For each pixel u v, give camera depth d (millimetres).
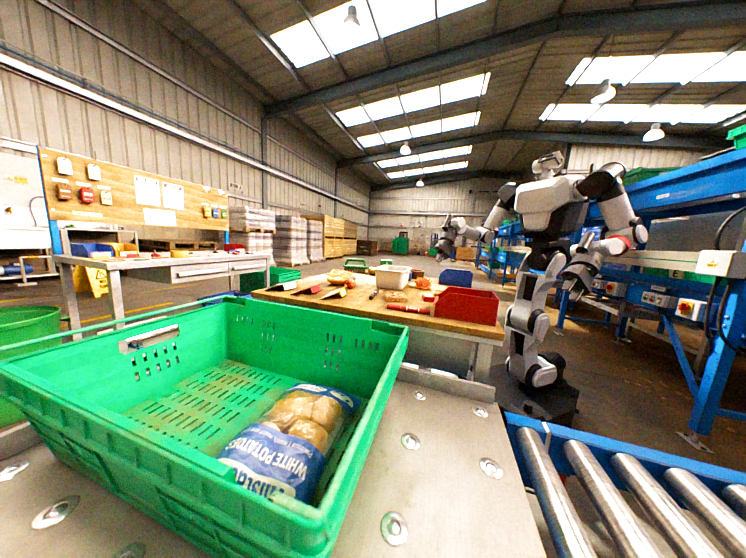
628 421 1342
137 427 219
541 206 1098
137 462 214
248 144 7283
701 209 1774
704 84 6225
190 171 5791
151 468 210
